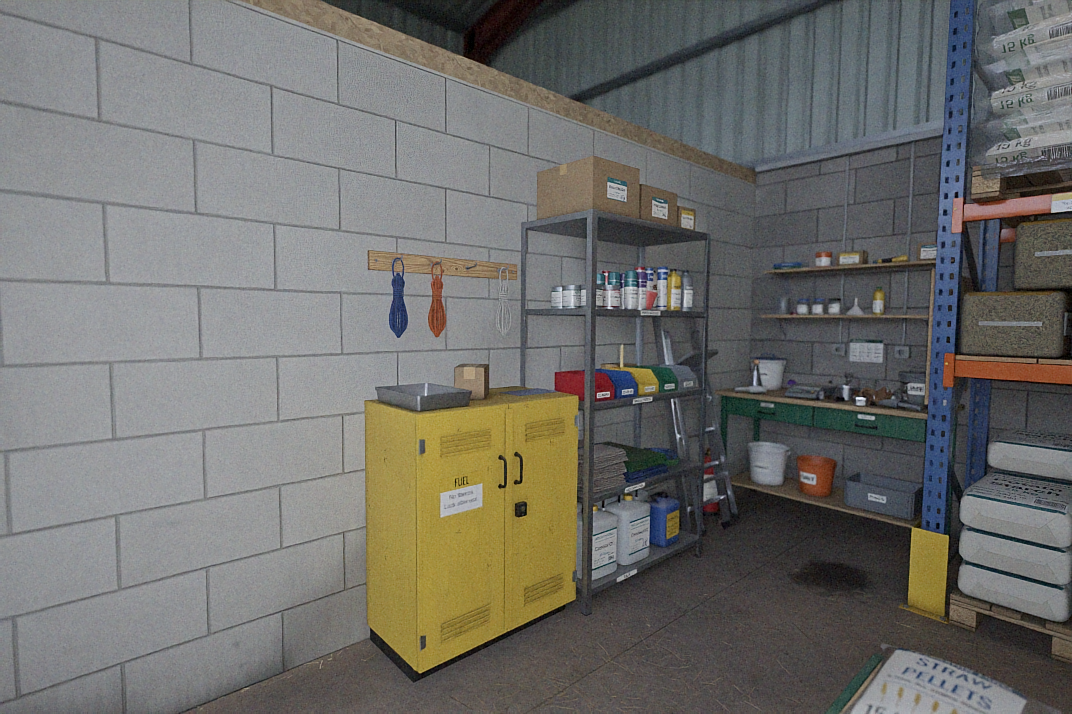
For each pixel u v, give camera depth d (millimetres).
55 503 1676
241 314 1992
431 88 2458
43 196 1621
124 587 1802
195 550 1934
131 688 1830
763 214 4438
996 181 2370
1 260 1569
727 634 2452
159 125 1799
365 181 2276
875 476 3745
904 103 3955
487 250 2712
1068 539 2255
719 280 4182
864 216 3895
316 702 1994
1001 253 3346
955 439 3520
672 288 3032
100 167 1705
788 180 4280
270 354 2065
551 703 2001
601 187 2579
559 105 2982
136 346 1790
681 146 3759
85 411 1712
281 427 2105
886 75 4042
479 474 2185
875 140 4012
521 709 1968
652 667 2209
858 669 2213
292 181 2085
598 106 6101
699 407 4088
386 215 2346
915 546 2680
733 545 3427
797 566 3141
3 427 1590
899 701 1448
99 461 1742
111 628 1785
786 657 2288
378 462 2239
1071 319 2465
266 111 2011
